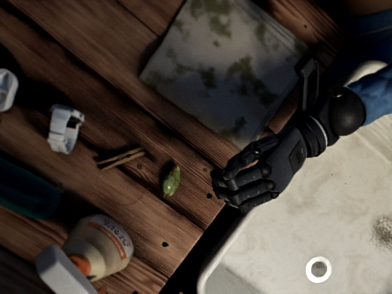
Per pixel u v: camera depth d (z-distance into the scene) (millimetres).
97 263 510
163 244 702
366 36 1225
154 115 662
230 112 667
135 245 693
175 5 638
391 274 1203
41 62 614
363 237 1161
